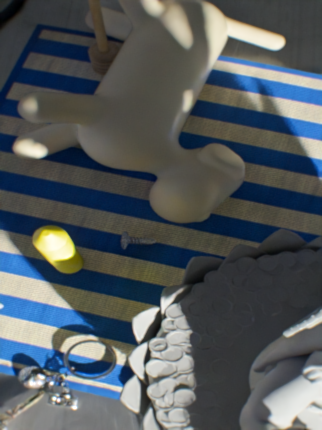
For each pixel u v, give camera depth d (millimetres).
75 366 421
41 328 429
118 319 431
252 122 478
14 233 451
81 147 472
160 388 353
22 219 454
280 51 503
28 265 443
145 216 455
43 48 500
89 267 443
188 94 431
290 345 259
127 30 467
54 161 468
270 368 296
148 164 424
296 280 375
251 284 374
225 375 356
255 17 514
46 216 455
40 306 434
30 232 451
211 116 480
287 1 519
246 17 514
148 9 440
